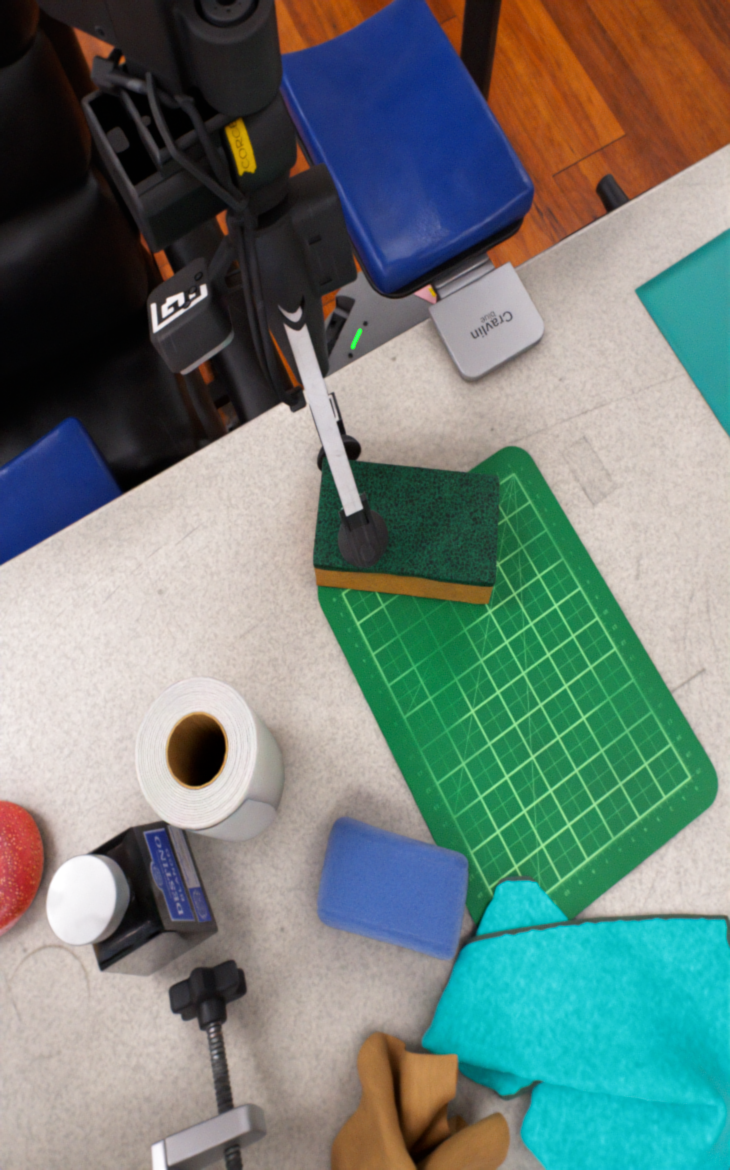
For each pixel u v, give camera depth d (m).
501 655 0.642
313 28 1.771
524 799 0.613
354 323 1.391
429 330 0.723
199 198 0.407
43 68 0.748
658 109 1.704
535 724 0.628
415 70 0.748
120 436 0.949
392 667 0.641
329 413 0.515
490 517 0.623
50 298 0.878
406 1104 0.524
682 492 0.681
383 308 1.398
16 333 0.888
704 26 1.762
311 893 0.600
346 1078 0.568
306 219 0.461
